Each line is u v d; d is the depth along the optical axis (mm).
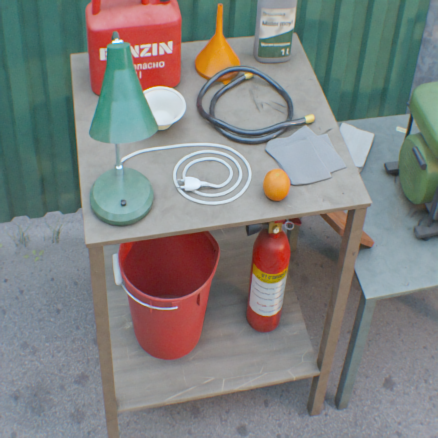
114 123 1254
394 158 2224
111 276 2201
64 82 2226
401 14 2373
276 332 2101
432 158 1938
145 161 1685
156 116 1782
